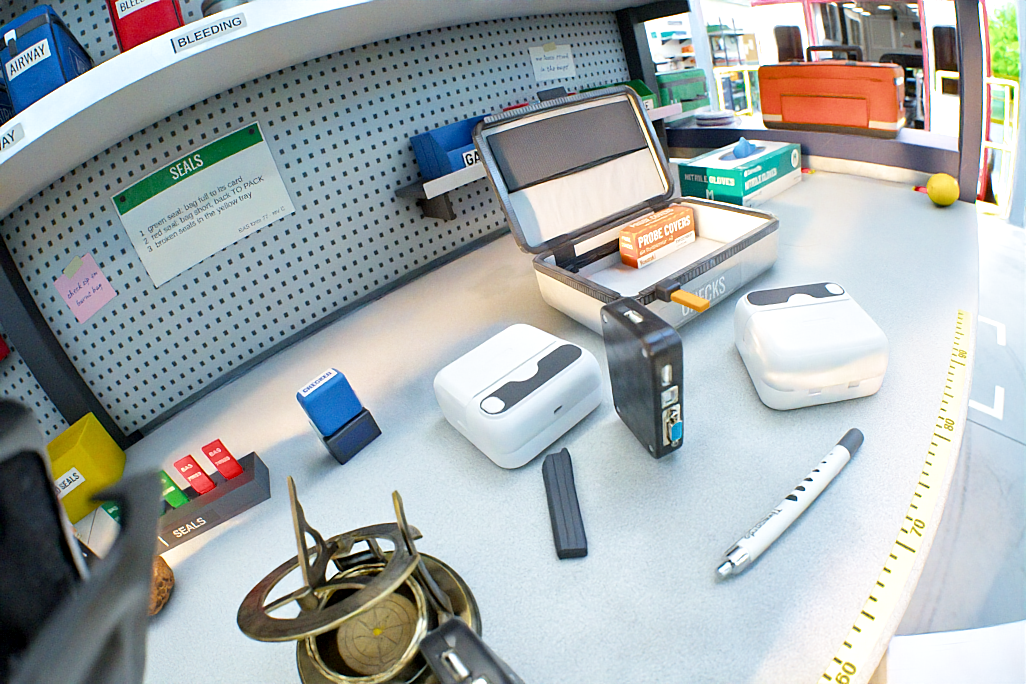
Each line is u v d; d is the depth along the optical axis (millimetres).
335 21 382
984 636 131
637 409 263
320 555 186
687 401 308
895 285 338
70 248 394
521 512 267
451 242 748
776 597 169
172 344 524
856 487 199
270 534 295
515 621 203
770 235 393
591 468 282
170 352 525
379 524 234
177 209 475
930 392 225
